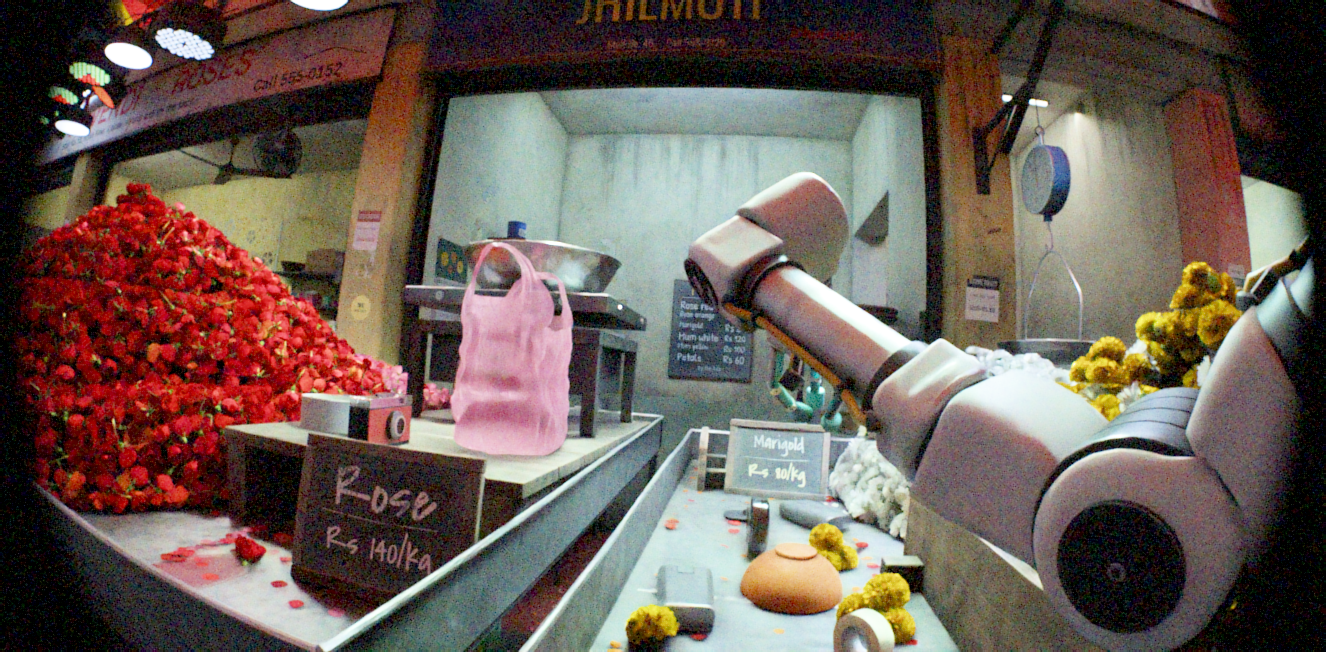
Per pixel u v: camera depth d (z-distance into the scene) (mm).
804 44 1834
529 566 540
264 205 4989
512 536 495
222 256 880
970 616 439
